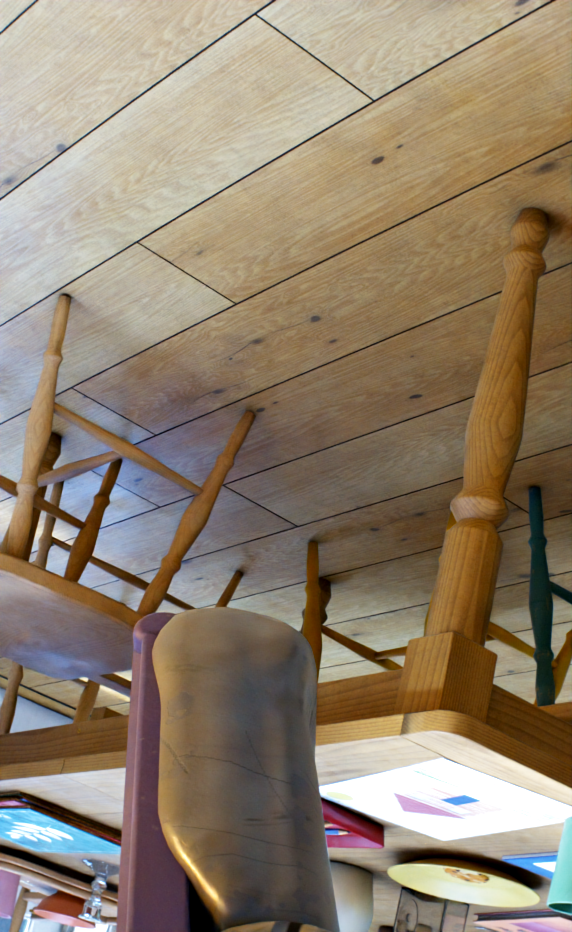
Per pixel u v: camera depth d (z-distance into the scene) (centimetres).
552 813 165.5
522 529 277.1
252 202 205.2
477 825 177.2
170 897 8.6
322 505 287.4
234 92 184.9
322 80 179.2
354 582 317.9
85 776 200.9
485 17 163.1
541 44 164.8
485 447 175.9
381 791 172.5
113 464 287.4
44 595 230.3
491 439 176.1
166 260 223.4
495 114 177.5
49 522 301.3
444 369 233.1
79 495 309.8
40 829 231.8
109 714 223.4
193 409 264.1
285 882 8.7
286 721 10.2
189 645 10.7
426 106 179.2
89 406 272.2
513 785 158.7
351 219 203.6
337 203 201.1
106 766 194.9
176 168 202.0
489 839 182.6
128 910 8.5
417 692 163.8
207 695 10.2
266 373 246.9
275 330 234.2
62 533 330.9
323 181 197.4
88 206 214.8
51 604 234.6
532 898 199.6
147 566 336.8
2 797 224.9
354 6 166.3
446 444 254.6
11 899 271.4
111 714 223.6
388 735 153.4
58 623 243.6
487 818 173.3
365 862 209.8
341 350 235.1
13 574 226.0
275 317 230.8
